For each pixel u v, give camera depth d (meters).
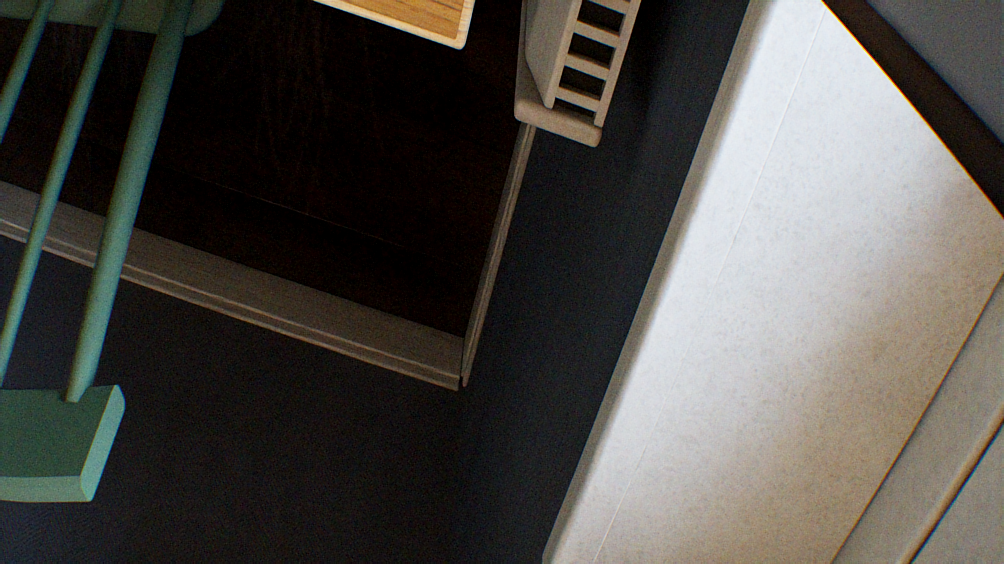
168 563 1.218
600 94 0.681
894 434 0.512
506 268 1.340
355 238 1.544
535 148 1.277
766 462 0.530
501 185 1.471
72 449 0.595
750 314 0.475
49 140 1.483
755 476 0.536
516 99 0.688
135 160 0.720
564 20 0.652
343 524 1.346
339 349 1.542
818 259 0.454
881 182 0.428
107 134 1.470
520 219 1.291
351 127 1.436
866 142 0.418
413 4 0.511
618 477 0.543
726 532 0.563
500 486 1.026
